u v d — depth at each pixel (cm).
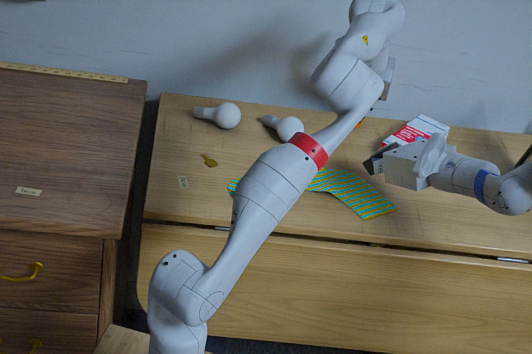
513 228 179.9
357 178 185.8
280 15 198.5
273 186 137.0
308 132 198.3
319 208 175.7
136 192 227.1
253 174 138.5
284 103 212.0
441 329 183.0
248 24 199.7
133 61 204.8
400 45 203.4
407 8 198.1
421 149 168.0
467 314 180.6
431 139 160.0
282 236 175.7
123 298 236.1
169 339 140.2
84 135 183.6
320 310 179.6
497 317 181.1
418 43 203.2
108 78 202.6
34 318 175.6
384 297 177.7
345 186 182.8
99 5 196.7
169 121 193.6
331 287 176.0
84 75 202.1
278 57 204.7
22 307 174.1
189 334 141.4
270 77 207.7
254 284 175.2
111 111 192.5
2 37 201.1
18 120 184.5
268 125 196.2
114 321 200.2
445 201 184.1
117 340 165.6
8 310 174.2
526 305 179.2
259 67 206.1
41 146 178.2
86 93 196.9
